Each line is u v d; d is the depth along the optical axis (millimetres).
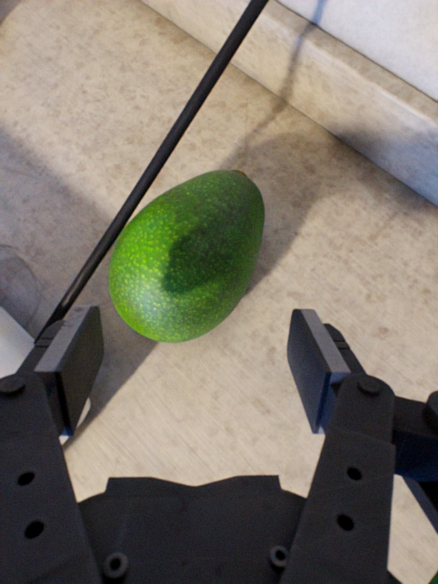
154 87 262
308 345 109
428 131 190
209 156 246
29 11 287
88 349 112
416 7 164
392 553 184
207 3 233
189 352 215
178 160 246
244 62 251
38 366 91
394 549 184
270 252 227
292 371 126
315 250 225
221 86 259
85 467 203
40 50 277
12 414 75
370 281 218
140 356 216
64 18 283
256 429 202
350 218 229
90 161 251
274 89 250
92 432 207
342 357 100
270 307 218
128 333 220
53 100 265
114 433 206
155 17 278
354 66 196
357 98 207
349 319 213
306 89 229
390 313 213
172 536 56
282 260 225
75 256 234
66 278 231
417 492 87
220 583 51
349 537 51
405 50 182
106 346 219
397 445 85
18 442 63
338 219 229
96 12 283
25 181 250
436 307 212
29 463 60
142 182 167
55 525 51
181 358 214
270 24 211
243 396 207
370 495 57
